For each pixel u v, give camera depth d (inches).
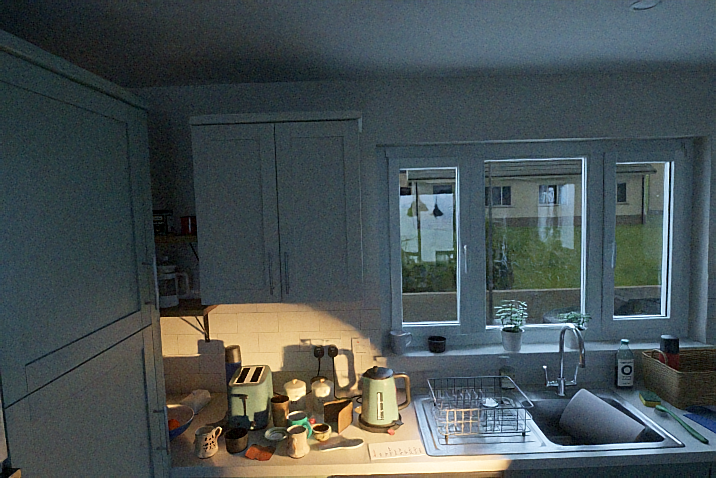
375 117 79.50
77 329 41.36
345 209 67.20
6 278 32.73
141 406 52.78
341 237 67.83
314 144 66.69
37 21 49.91
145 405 53.75
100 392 44.62
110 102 47.53
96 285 44.62
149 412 54.07
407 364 82.75
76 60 63.57
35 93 36.66
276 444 64.88
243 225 67.78
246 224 67.77
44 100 37.73
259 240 67.96
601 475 60.44
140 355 53.01
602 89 78.79
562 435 76.35
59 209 39.36
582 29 57.85
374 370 69.64
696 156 83.18
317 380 81.02
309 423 70.92
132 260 51.89
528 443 63.20
